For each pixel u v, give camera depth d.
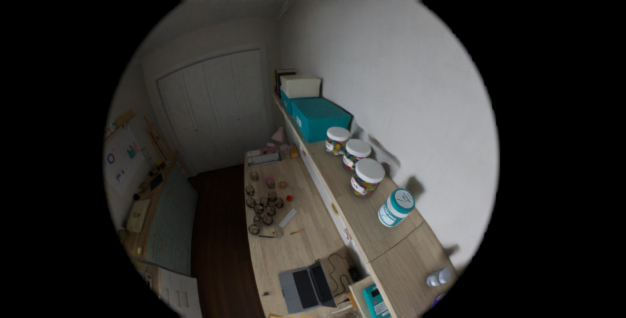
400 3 0.141
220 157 2.450
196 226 1.593
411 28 0.172
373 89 0.413
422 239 0.240
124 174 0.670
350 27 0.377
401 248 0.238
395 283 0.174
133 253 0.384
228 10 0.767
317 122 0.530
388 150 0.421
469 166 0.150
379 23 0.254
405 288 0.156
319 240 0.923
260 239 0.921
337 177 0.436
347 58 0.482
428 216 0.273
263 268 0.747
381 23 0.247
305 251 0.859
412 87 0.265
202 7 0.504
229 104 1.918
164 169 1.266
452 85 0.150
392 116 0.370
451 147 0.197
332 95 0.698
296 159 1.650
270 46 1.518
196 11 0.523
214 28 1.061
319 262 0.634
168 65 1.082
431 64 0.180
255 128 2.337
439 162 0.237
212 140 2.181
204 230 1.570
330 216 1.081
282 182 1.340
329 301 0.479
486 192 0.099
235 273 1.179
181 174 1.563
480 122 0.107
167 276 0.556
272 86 1.929
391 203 0.265
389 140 0.407
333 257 0.813
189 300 0.597
